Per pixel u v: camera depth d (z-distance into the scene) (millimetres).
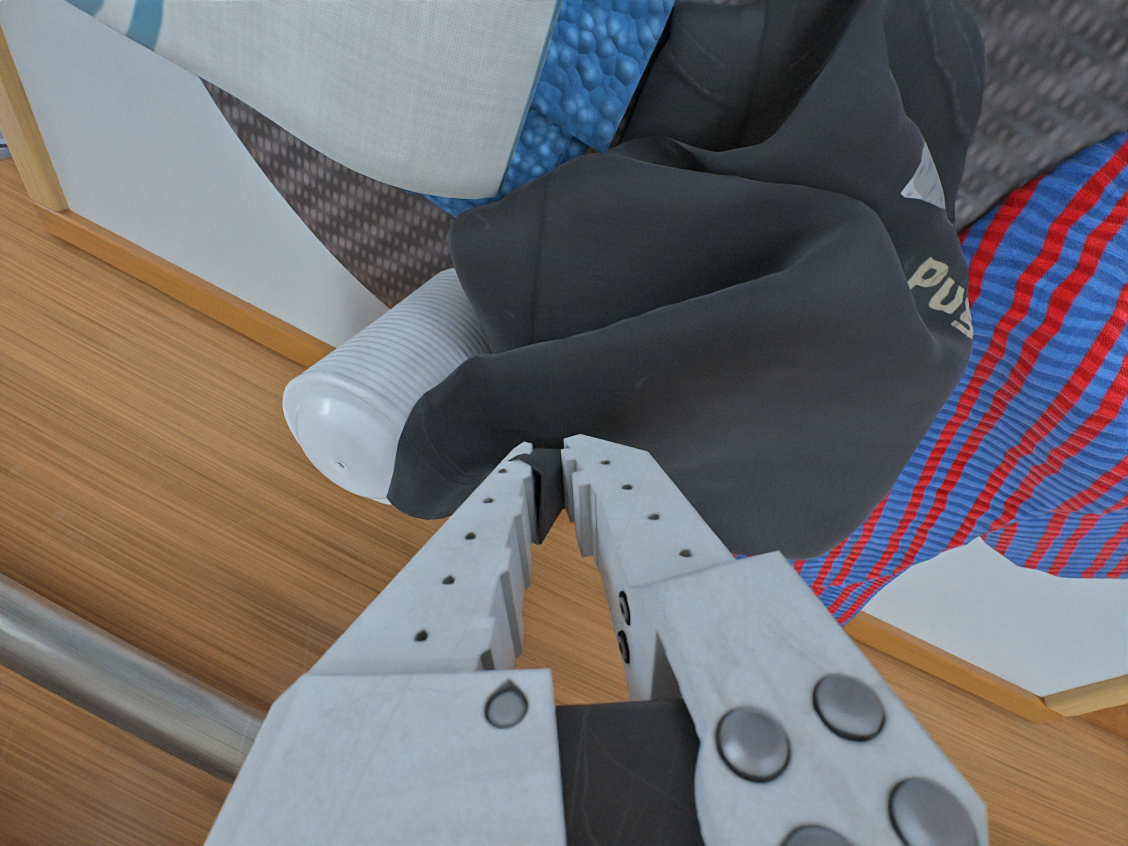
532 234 111
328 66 89
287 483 199
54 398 182
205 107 161
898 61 94
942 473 168
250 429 207
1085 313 110
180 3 93
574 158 112
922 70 95
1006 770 239
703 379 116
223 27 94
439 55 84
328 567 185
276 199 179
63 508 161
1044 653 226
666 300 123
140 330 215
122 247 213
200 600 162
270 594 172
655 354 111
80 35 155
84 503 165
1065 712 243
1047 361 119
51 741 125
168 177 186
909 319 103
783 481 161
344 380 121
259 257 200
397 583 70
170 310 228
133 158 184
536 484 113
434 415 126
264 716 117
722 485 169
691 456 149
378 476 132
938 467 167
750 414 134
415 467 119
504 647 74
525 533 90
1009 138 107
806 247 110
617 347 111
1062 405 122
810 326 103
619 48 96
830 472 153
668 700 51
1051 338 117
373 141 94
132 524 167
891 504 180
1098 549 166
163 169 184
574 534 236
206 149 172
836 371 117
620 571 74
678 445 140
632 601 67
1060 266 111
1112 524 151
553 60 101
